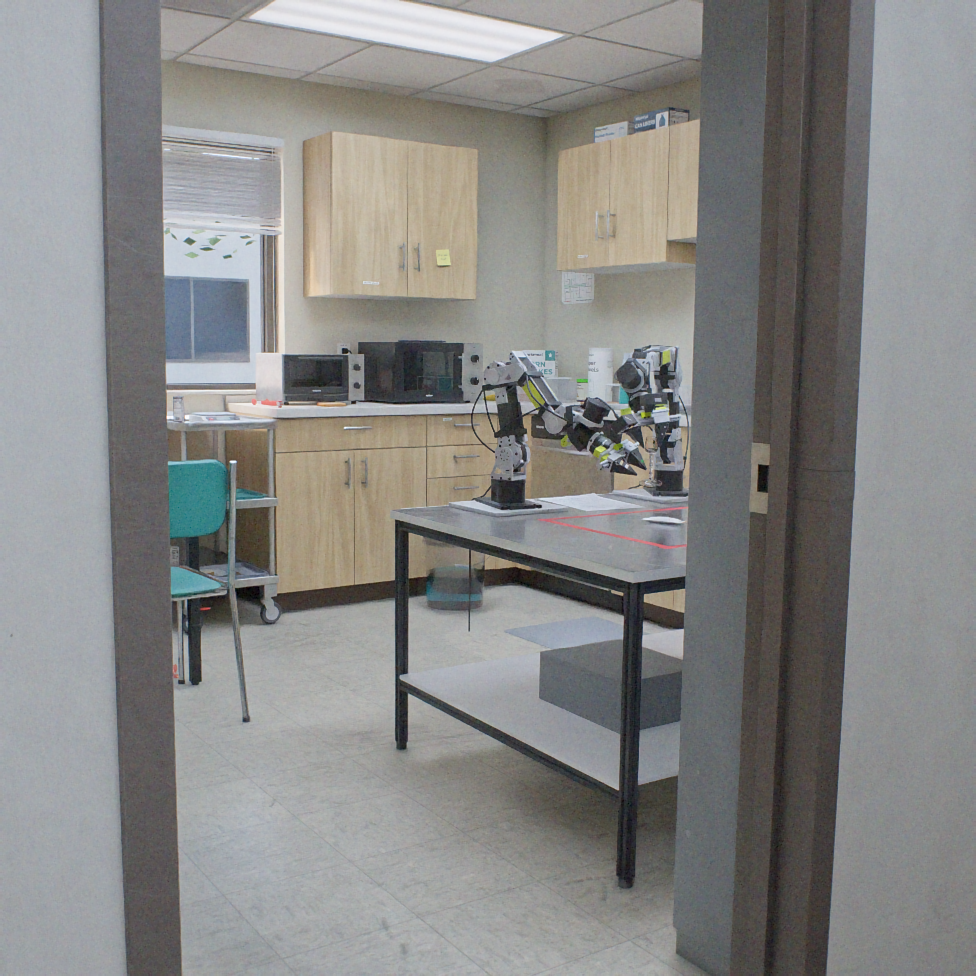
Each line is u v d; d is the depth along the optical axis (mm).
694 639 2093
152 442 997
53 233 943
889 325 1567
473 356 5525
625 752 2432
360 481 5112
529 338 6274
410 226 5423
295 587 4988
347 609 5110
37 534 962
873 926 1700
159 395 996
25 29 913
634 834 2448
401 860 2581
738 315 1956
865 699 1626
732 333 1970
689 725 2117
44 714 981
